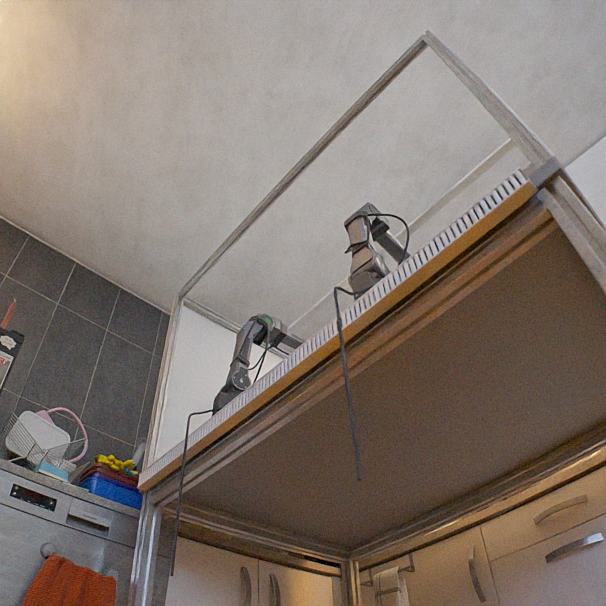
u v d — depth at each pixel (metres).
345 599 1.681
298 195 2.560
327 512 1.554
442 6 1.926
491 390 1.136
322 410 1.154
